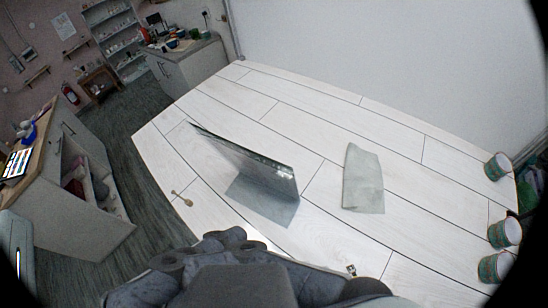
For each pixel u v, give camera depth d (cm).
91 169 122.2
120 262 87.9
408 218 35.5
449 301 17.3
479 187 32.8
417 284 23.6
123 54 283.5
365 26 52.4
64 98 217.9
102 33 236.1
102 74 264.9
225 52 147.9
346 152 54.2
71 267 77.8
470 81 35.7
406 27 42.9
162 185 54.9
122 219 97.9
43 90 182.0
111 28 245.4
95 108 257.6
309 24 66.9
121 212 109.7
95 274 78.1
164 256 5.5
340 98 72.4
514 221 17.7
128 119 211.2
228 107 78.9
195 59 128.5
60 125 94.7
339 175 49.2
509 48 21.7
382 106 65.3
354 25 54.9
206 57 135.6
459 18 29.6
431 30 37.7
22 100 153.5
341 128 61.3
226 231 11.3
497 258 14.9
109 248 90.8
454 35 33.2
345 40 61.1
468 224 27.7
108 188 125.0
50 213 54.1
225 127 70.4
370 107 66.1
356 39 57.9
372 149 53.0
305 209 44.1
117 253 92.7
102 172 132.1
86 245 74.8
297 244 38.0
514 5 15.6
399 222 35.6
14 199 36.6
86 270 78.9
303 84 82.8
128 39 272.7
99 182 115.7
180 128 74.0
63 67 201.2
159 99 231.1
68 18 178.8
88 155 117.7
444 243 27.5
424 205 36.3
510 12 17.4
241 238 11.3
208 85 95.0
